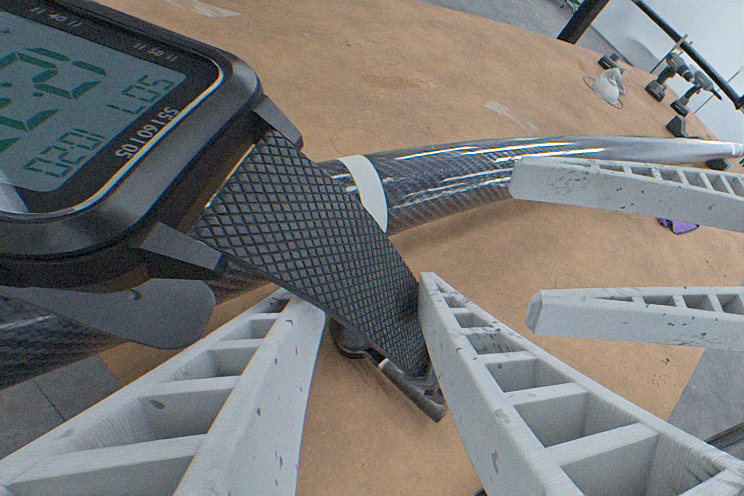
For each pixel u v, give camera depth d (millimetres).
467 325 59
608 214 724
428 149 284
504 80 667
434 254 371
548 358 50
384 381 265
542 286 493
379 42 402
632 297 83
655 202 121
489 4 2666
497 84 638
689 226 1002
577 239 607
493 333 54
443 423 297
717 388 2326
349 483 201
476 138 516
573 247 588
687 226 993
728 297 105
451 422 304
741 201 140
